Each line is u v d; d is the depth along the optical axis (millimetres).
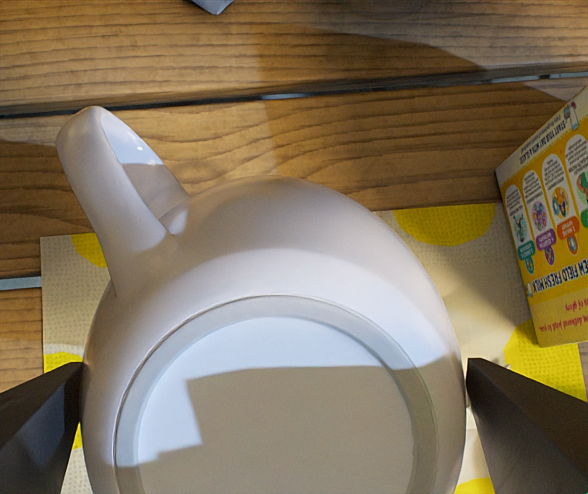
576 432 93
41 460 105
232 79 320
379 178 312
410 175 313
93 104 324
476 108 320
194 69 321
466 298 301
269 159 313
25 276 308
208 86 319
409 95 320
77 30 323
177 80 319
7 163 310
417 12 329
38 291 299
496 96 321
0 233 303
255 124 316
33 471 101
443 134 317
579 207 244
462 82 1100
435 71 324
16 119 314
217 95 326
